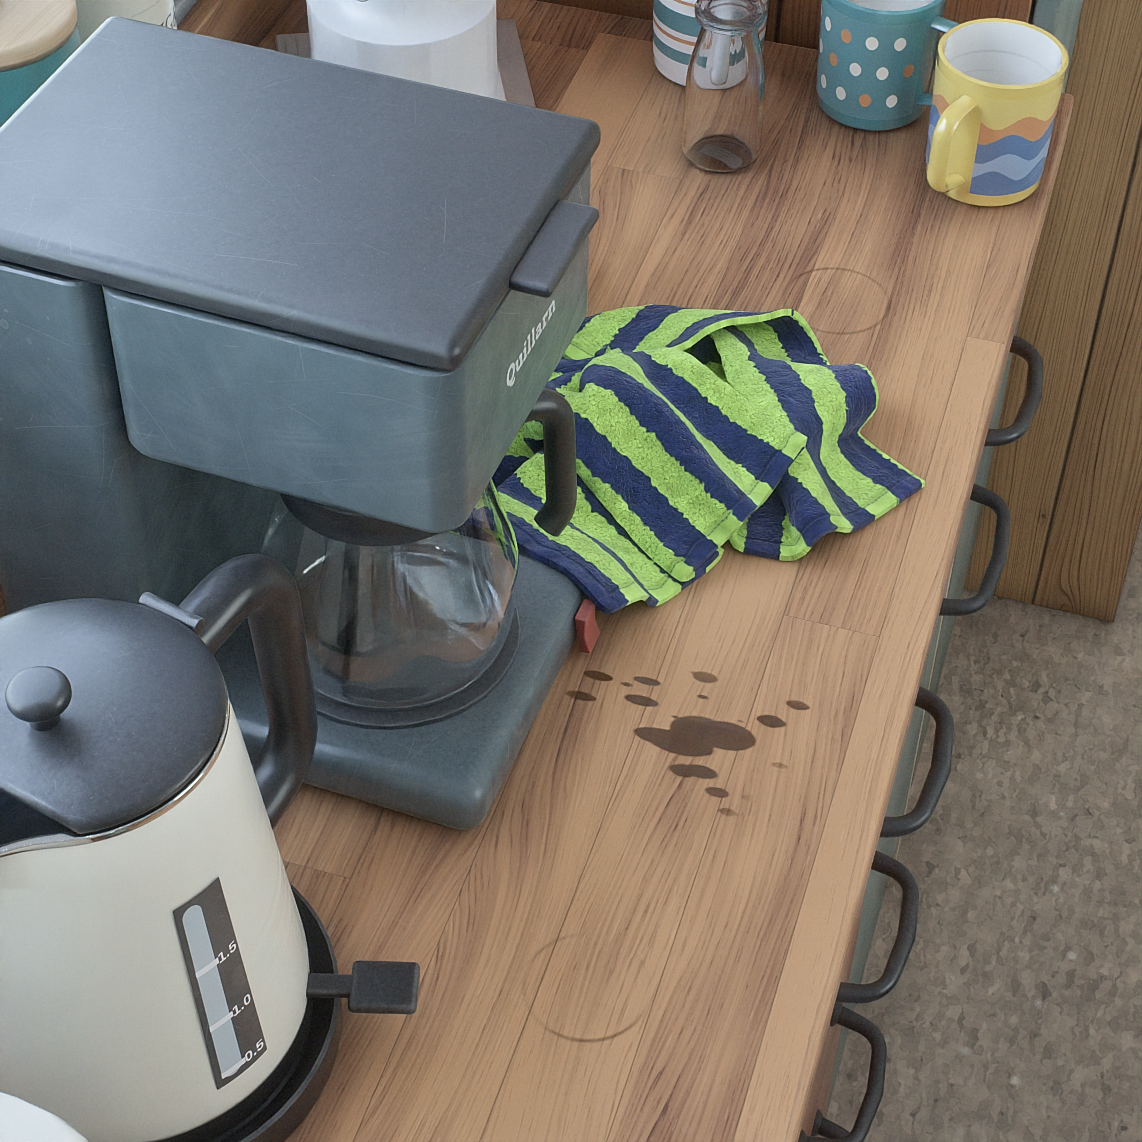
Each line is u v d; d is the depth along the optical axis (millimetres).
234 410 915
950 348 1341
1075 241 2109
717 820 1083
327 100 967
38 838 804
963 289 1382
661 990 1012
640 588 1159
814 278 1389
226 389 908
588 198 976
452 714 1074
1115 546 2351
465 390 879
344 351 871
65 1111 902
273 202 914
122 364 921
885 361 1332
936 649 1944
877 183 1462
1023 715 2330
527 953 1026
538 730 1122
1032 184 1440
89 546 1011
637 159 1478
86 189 919
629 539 1207
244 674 1093
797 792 1096
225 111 960
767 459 1222
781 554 1208
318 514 1000
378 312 863
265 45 1571
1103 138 2025
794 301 1372
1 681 842
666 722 1127
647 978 1017
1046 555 2389
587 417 1201
